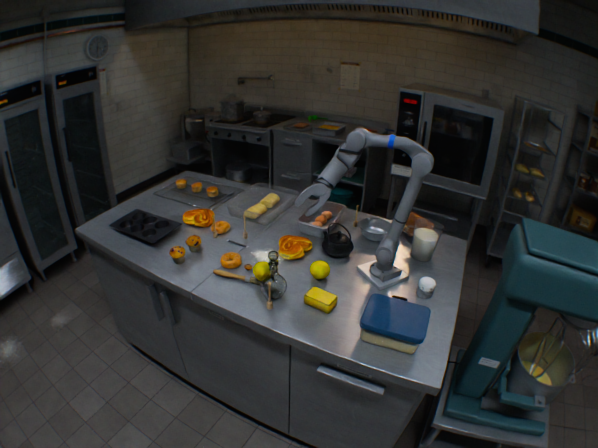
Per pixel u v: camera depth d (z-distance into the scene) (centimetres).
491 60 253.6
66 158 233.4
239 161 386.8
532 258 85.4
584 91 213.7
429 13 250.6
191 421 155.8
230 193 184.9
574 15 183.1
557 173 264.4
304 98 367.0
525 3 141.7
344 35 311.7
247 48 368.3
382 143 104.1
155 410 158.5
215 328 125.1
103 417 147.4
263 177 401.3
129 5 284.2
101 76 304.6
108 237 145.3
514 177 292.0
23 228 208.6
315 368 107.2
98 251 151.9
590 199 252.3
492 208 307.5
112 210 169.1
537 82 238.6
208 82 416.1
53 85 199.2
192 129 394.6
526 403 96.6
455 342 207.2
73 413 144.2
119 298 163.4
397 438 110.0
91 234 147.0
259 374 126.0
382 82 318.2
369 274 125.5
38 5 197.4
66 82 209.1
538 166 255.6
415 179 102.9
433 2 173.5
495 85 263.1
